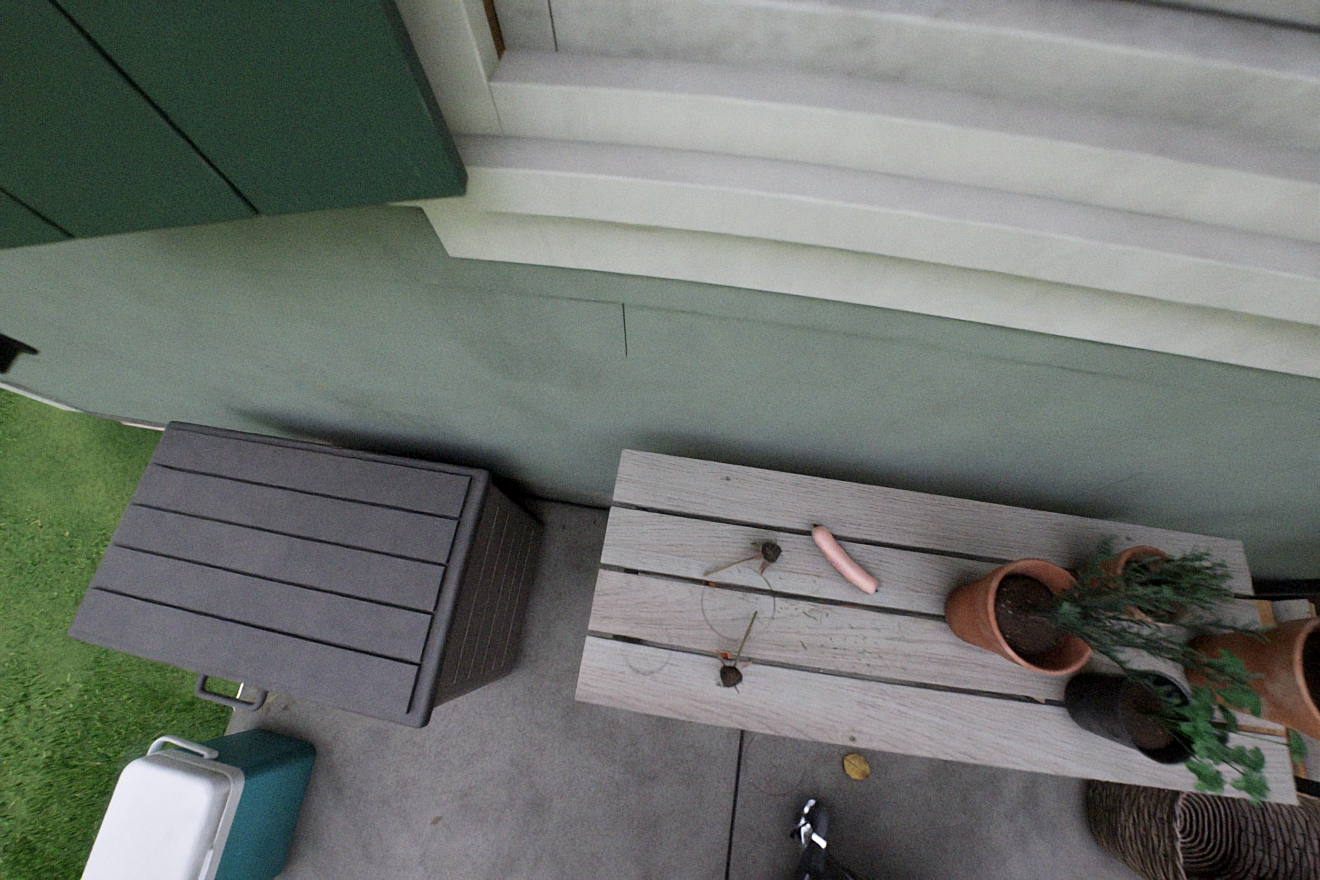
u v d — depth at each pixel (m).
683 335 0.487
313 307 0.541
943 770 1.166
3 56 0.166
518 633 1.271
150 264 0.505
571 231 0.352
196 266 0.497
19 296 0.637
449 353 0.609
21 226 0.244
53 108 0.187
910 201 0.258
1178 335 0.336
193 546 0.839
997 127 0.231
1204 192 0.233
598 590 0.607
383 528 0.844
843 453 0.708
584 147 0.277
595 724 1.227
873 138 0.246
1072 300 0.326
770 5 0.221
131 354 0.793
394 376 0.714
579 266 0.390
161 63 0.177
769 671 0.570
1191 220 0.250
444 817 1.157
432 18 0.220
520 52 0.259
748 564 0.614
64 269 0.539
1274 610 0.921
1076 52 0.213
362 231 0.404
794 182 0.263
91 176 0.220
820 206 0.263
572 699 1.248
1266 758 0.516
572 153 0.275
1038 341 0.391
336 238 0.416
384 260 0.435
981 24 0.213
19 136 0.197
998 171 0.249
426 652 0.783
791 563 0.613
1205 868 1.060
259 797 1.017
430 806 1.166
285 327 0.609
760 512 0.636
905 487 0.825
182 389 0.966
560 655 1.286
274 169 0.229
